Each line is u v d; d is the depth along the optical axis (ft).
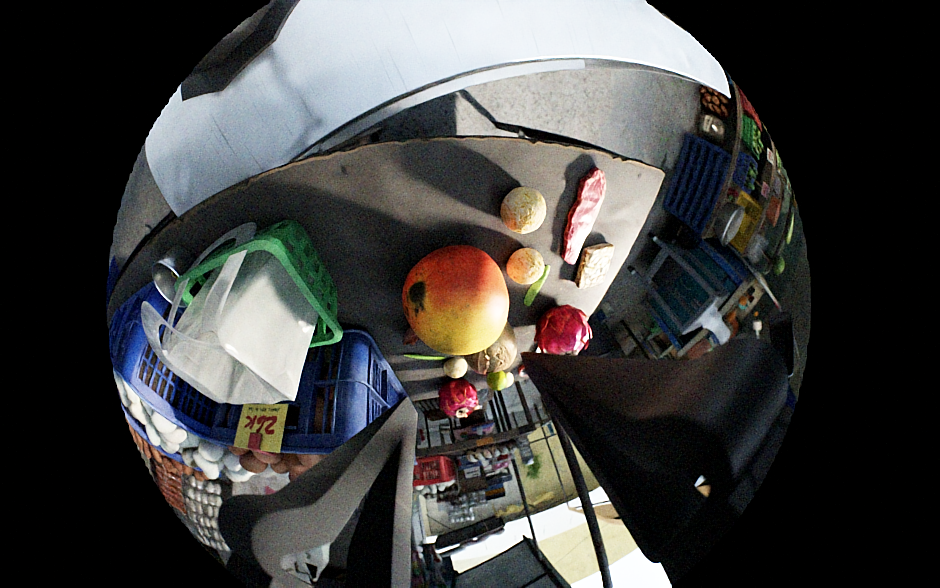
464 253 0.654
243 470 0.851
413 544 5.972
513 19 0.362
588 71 1.840
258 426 0.631
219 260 0.414
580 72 1.867
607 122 2.436
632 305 7.022
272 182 0.501
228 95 0.298
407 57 0.444
